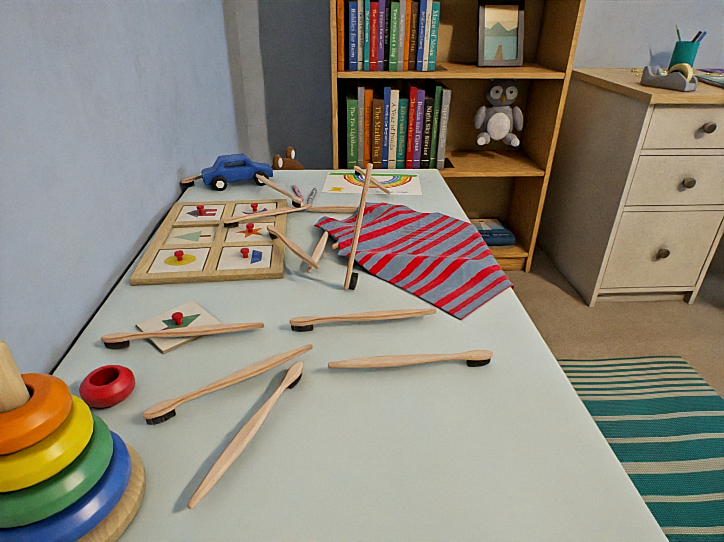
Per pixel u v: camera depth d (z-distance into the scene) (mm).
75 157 633
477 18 1781
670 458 1194
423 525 391
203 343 590
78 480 351
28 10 541
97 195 690
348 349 583
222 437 466
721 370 1488
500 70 1656
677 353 1557
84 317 647
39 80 558
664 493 1109
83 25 661
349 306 663
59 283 590
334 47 1534
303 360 565
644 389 1403
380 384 531
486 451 455
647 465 1175
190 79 1163
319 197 1017
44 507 335
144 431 471
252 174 1066
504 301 678
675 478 1144
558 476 432
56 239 586
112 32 749
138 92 846
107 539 366
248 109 1914
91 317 666
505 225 2192
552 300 1821
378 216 909
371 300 677
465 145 2015
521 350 585
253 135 1965
